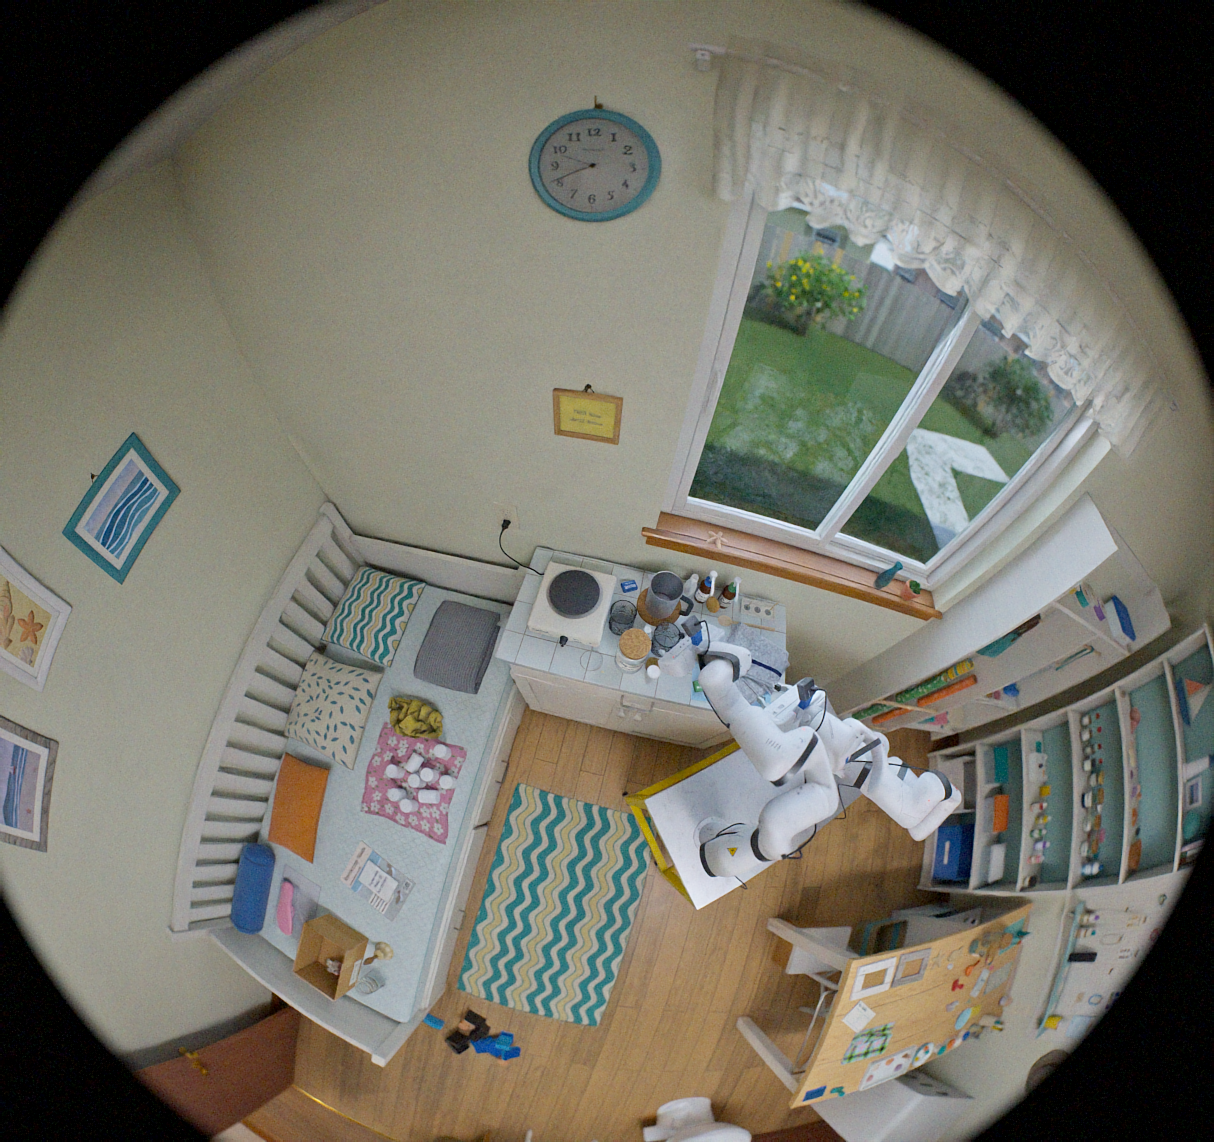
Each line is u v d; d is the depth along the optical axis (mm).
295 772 1112
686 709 1161
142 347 356
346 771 1224
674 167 316
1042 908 497
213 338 578
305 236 422
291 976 695
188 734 784
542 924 1362
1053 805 750
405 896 1013
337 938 798
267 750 1197
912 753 1739
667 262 472
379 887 1010
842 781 1092
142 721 590
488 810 1518
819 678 1729
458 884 1226
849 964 702
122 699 518
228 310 558
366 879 1018
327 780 1169
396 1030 685
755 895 1424
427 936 959
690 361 635
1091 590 505
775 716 817
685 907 1413
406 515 1358
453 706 1386
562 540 1275
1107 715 571
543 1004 1138
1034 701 962
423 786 1216
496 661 1483
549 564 1208
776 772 592
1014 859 851
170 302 367
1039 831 707
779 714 820
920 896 1278
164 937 396
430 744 1308
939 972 571
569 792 1690
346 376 800
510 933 1329
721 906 1407
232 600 974
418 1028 980
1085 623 493
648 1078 883
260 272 478
